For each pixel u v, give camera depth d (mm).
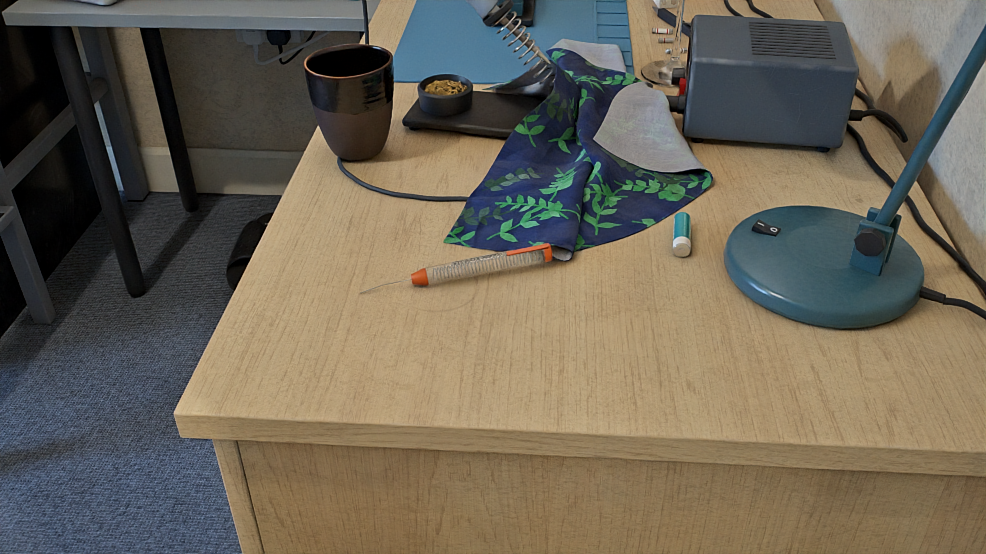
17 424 1687
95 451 1630
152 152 2286
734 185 852
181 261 2099
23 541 1475
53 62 2044
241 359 664
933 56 895
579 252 768
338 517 686
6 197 1743
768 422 607
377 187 849
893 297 683
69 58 1674
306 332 688
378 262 760
